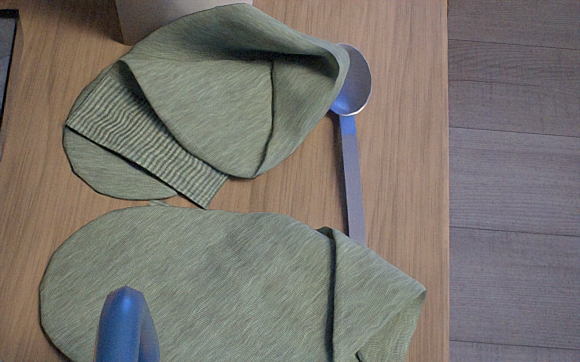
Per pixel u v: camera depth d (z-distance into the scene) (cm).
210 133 43.4
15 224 41.9
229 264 40.1
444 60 46.9
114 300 29.2
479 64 154.3
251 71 44.6
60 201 42.5
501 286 133.6
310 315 38.9
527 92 151.4
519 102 150.3
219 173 43.0
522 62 154.6
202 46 45.6
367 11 48.5
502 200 140.9
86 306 39.4
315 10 48.5
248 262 39.9
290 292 39.3
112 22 48.0
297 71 43.9
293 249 39.8
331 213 42.3
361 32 47.7
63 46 47.2
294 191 42.9
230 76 44.5
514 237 137.6
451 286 133.5
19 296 40.1
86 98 44.9
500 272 134.7
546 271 134.8
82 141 44.0
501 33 157.8
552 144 146.2
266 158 42.6
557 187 142.1
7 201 42.5
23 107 45.3
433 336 39.3
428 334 39.3
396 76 46.3
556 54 155.5
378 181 43.2
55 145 44.1
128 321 28.7
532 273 134.6
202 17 43.9
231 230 41.2
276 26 42.6
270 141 43.1
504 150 145.5
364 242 41.1
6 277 40.6
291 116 43.3
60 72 46.4
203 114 43.8
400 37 47.6
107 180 42.8
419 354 38.8
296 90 43.4
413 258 41.1
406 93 45.8
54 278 40.3
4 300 40.0
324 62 44.1
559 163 144.4
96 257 40.7
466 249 136.6
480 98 150.7
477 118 148.7
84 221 42.0
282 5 48.7
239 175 42.6
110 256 40.7
